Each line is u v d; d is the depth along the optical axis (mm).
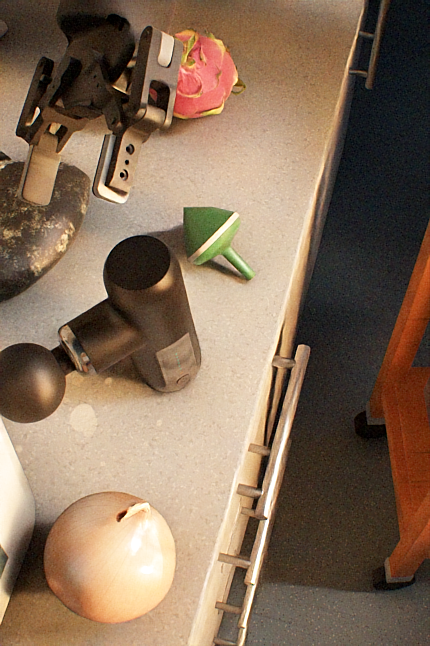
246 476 1073
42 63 606
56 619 546
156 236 710
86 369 542
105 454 609
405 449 1340
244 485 743
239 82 791
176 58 524
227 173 747
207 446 614
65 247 665
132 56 535
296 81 811
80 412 625
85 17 543
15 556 533
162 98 524
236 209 726
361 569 1460
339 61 829
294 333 1495
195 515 587
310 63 826
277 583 1445
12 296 650
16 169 676
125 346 547
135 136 524
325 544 1483
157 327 543
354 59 1437
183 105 721
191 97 709
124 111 541
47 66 605
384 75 2104
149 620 548
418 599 1433
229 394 636
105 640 540
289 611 1420
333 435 1592
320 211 1421
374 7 2249
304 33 850
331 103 797
